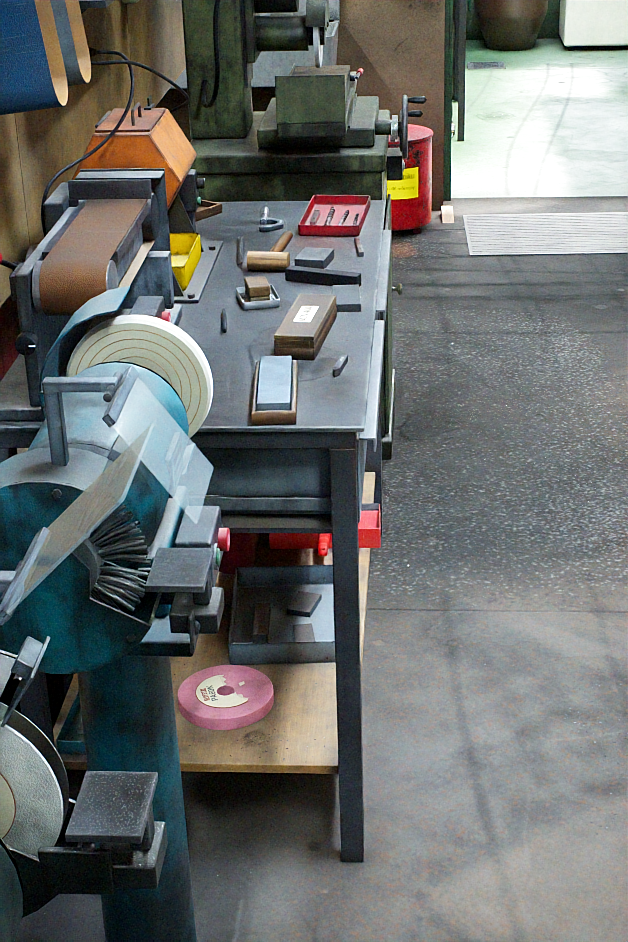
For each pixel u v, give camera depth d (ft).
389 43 19.798
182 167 9.094
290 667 9.331
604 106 26.510
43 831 4.042
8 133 8.132
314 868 8.499
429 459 13.401
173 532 5.946
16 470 5.046
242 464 7.701
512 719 9.758
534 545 11.893
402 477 13.081
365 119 12.650
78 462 5.080
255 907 8.223
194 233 9.757
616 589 11.234
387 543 11.990
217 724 8.723
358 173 12.353
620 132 24.672
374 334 8.946
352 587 7.746
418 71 19.932
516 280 17.887
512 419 14.156
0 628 5.183
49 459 5.082
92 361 6.585
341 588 7.753
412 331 16.398
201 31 12.448
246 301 9.015
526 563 11.632
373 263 9.680
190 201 9.889
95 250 7.405
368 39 19.793
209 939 8.009
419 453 13.522
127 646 5.182
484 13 31.383
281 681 9.192
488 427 14.003
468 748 9.486
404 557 11.773
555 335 16.164
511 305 17.082
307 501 7.729
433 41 19.751
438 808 8.953
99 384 4.902
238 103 12.689
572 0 30.989
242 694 8.925
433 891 8.300
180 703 8.862
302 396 7.689
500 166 22.854
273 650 9.318
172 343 6.524
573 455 13.394
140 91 11.894
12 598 3.594
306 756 8.493
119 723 6.223
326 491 7.738
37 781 3.970
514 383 14.963
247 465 7.701
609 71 29.391
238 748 8.580
